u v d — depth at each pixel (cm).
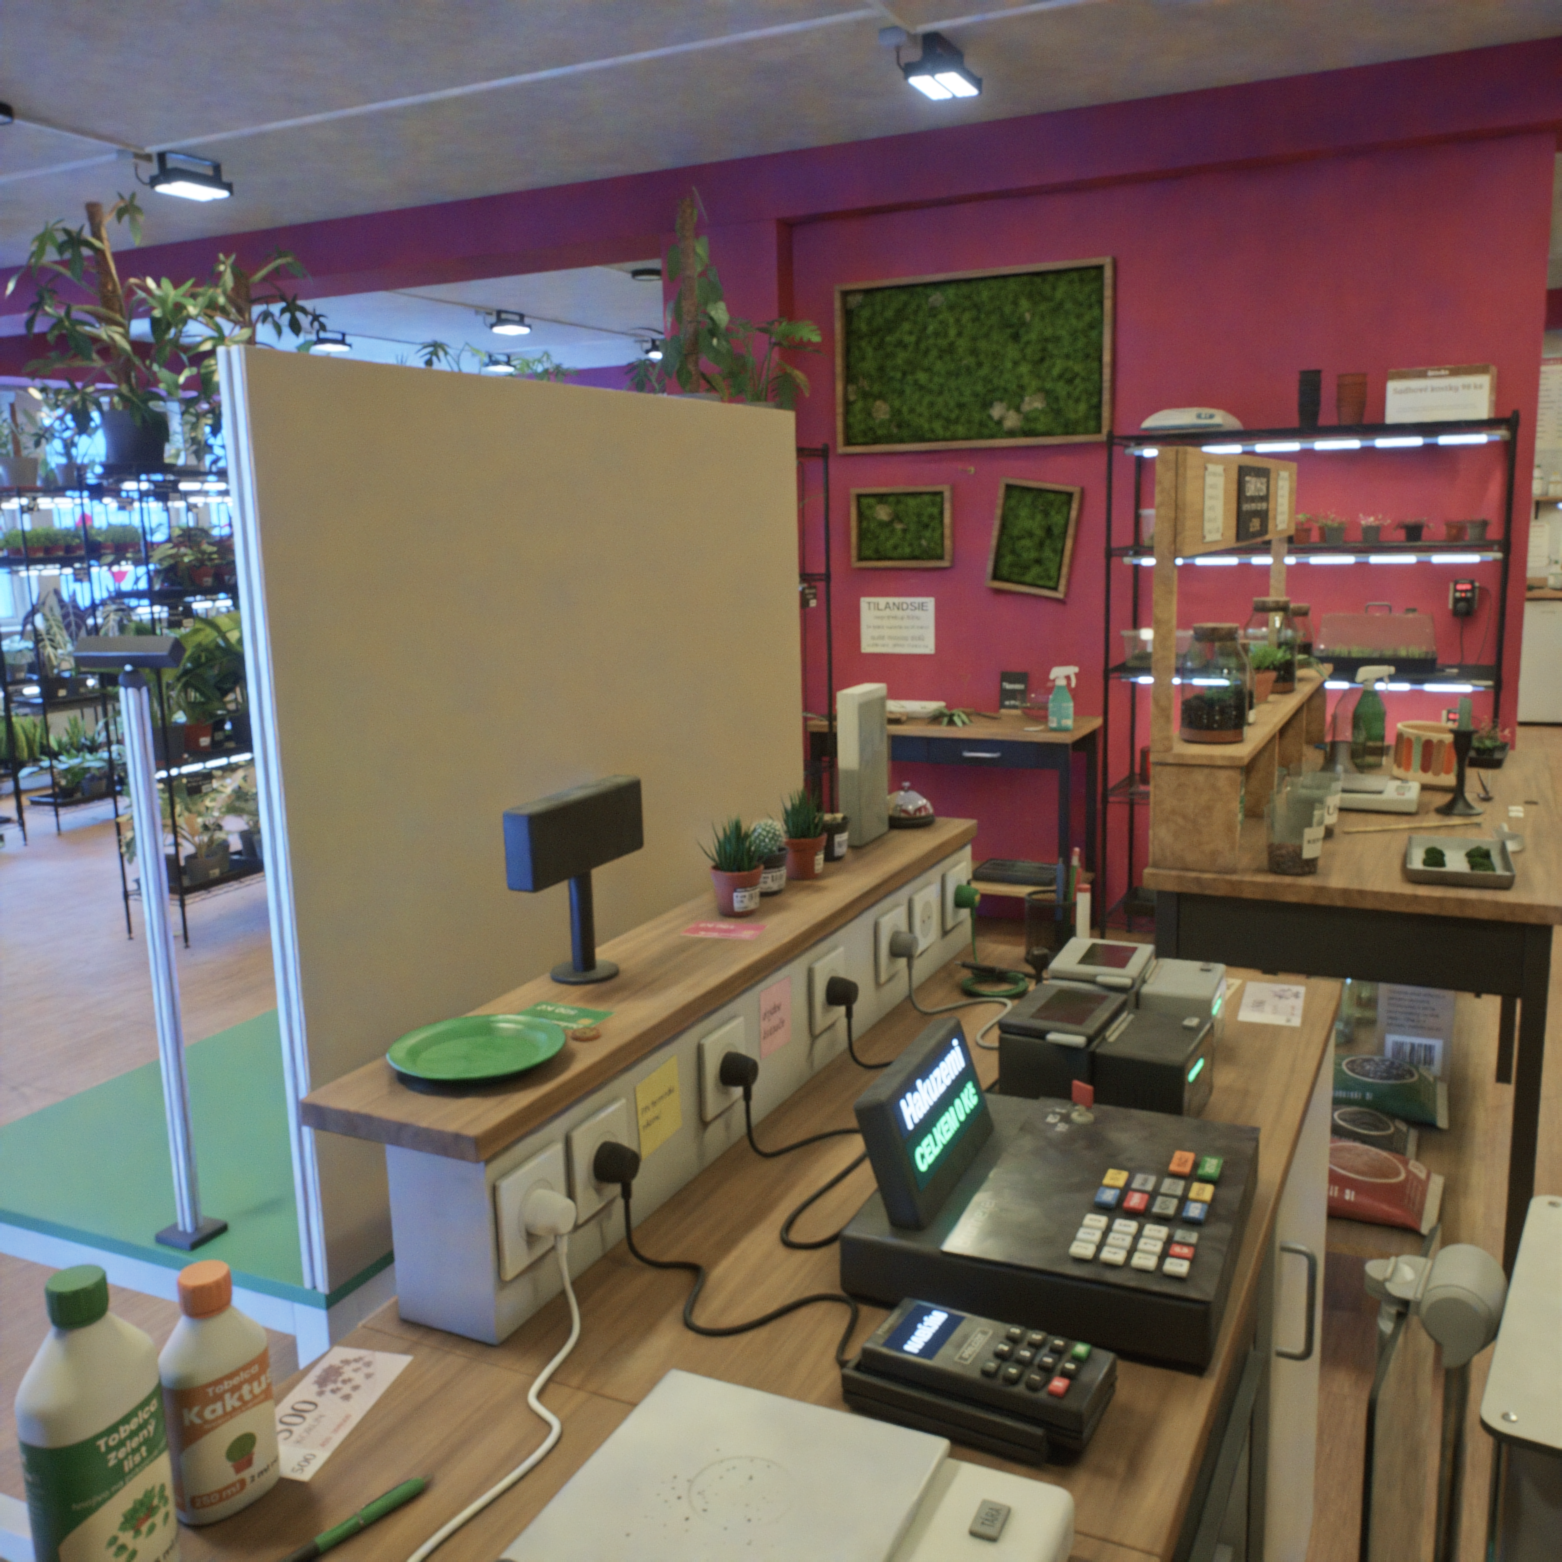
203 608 1127.1
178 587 545.3
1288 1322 162.1
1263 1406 149.7
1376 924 252.8
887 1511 85.6
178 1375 93.2
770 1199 138.6
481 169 546.3
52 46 394.6
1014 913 558.4
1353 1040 363.7
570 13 380.0
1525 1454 109.7
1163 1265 112.1
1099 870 540.4
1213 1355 111.3
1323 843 283.5
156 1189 188.5
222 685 556.7
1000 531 533.1
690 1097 141.8
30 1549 196.7
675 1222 134.6
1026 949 214.4
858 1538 83.4
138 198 578.5
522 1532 85.0
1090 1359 103.0
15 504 868.2
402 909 169.5
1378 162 459.5
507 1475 99.6
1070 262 501.9
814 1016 166.1
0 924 590.1
